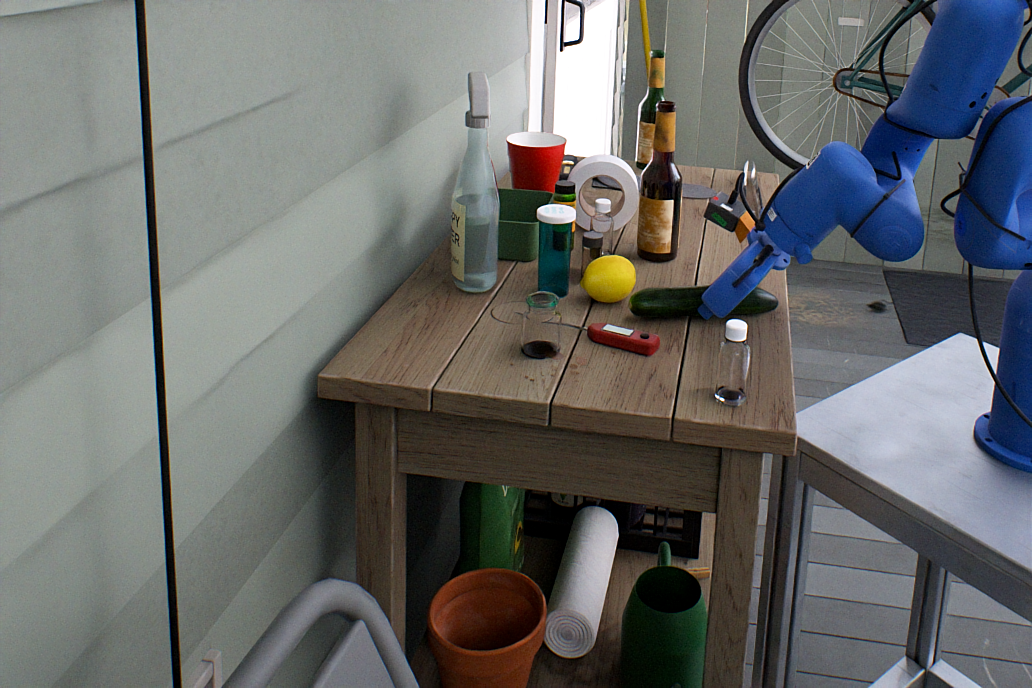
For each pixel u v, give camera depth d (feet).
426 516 4.942
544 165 4.957
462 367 3.421
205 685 2.807
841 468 3.500
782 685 3.887
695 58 11.298
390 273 4.138
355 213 3.706
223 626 2.959
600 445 3.374
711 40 11.232
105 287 2.242
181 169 2.539
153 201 2.174
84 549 2.261
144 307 2.434
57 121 2.047
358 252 3.732
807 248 3.623
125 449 2.359
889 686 4.694
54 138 2.038
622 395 3.293
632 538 5.156
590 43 8.178
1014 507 3.284
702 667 4.165
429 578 5.077
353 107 3.615
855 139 11.238
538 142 5.227
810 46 11.097
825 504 6.845
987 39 3.125
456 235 4.019
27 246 2.004
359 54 3.594
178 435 2.627
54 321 2.080
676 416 3.181
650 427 3.191
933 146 11.136
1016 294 3.552
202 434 2.740
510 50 5.899
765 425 3.157
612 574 4.978
